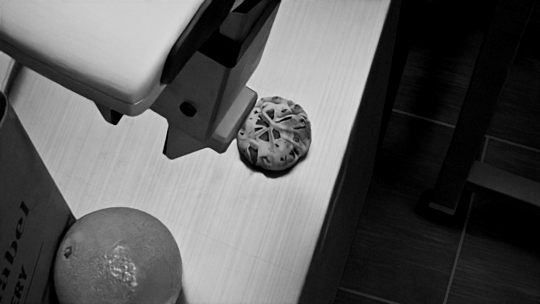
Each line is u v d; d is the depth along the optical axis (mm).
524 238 1632
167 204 659
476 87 1203
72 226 597
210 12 265
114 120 449
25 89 691
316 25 703
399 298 1603
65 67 247
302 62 693
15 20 245
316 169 665
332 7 708
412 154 1690
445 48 1759
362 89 685
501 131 1701
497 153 1687
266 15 346
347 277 1618
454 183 1470
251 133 653
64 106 686
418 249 1631
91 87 249
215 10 265
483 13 1782
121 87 245
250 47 360
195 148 425
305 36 700
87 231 584
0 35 249
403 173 1678
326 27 702
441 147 1693
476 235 1637
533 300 1595
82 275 572
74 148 675
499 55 1120
